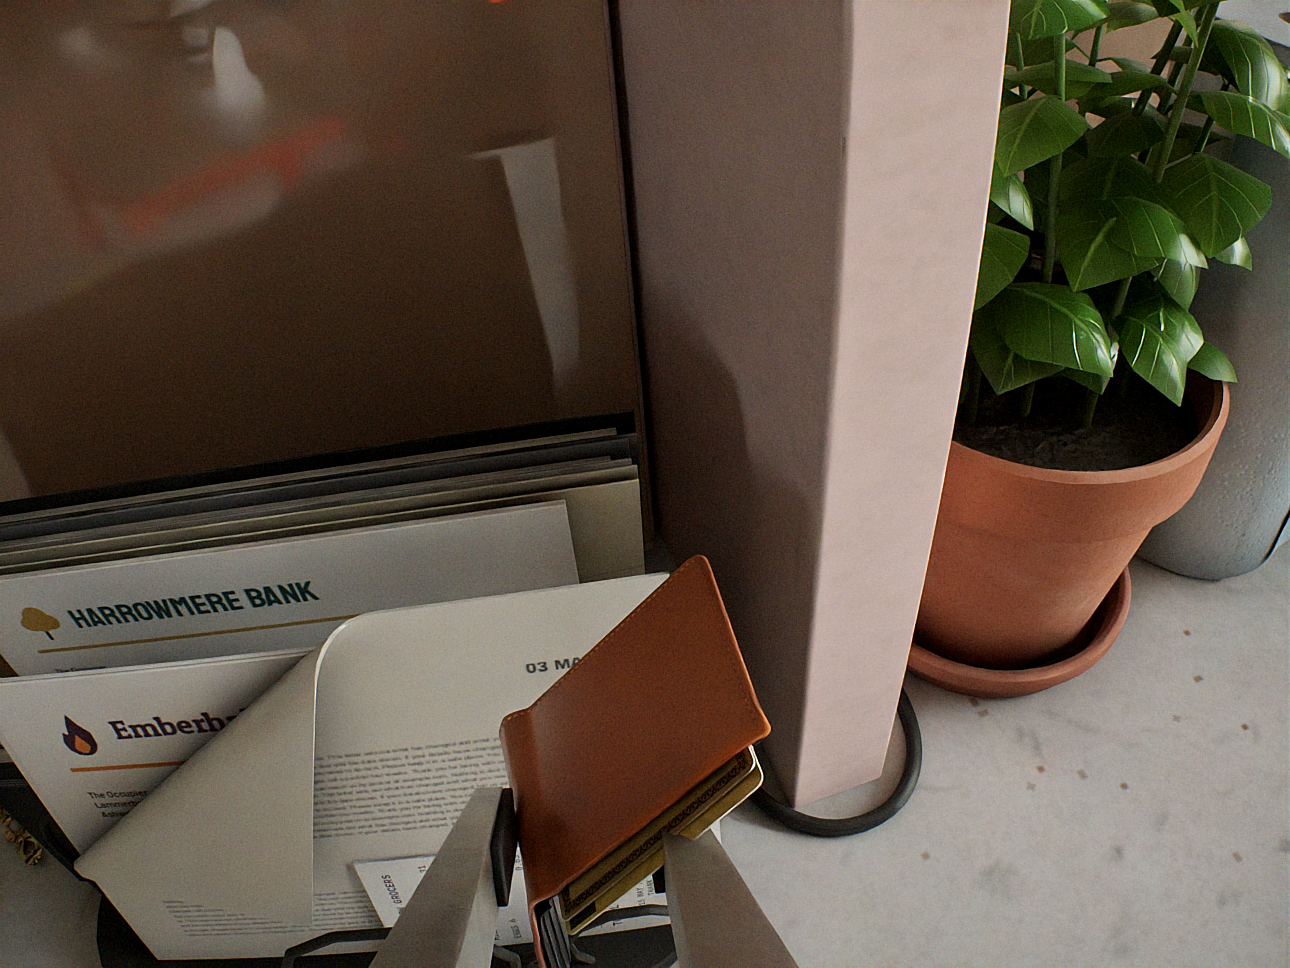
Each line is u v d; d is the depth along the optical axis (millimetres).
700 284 307
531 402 402
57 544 274
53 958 321
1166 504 302
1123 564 347
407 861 290
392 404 382
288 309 342
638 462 294
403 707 255
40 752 254
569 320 383
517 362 388
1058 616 358
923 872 336
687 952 122
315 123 302
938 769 369
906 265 210
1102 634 380
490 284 362
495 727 262
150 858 264
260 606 291
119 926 325
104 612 285
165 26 266
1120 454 321
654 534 483
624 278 378
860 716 330
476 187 335
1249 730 362
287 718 238
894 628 301
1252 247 326
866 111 183
